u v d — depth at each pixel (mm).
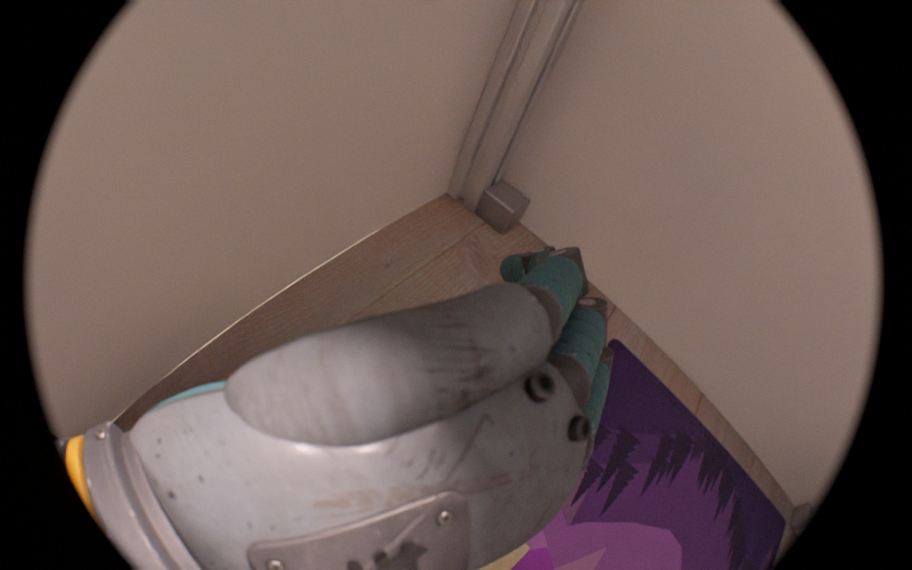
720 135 215
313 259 298
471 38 236
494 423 62
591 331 101
